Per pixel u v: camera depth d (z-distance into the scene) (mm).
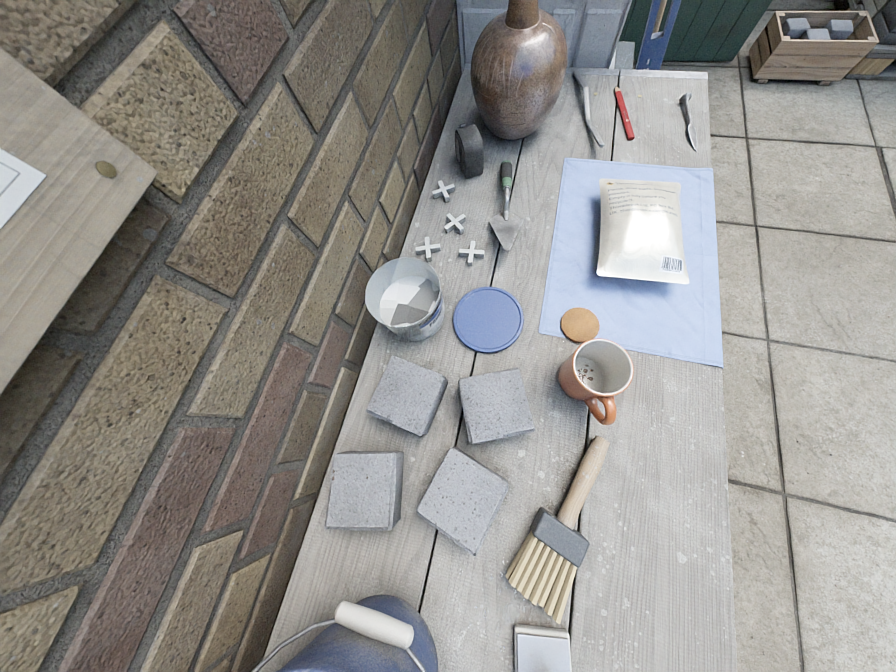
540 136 657
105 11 168
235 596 351
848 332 1209
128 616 242
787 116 1609
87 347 190
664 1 705
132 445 221
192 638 304
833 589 950
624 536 398
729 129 1618
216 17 223
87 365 191
